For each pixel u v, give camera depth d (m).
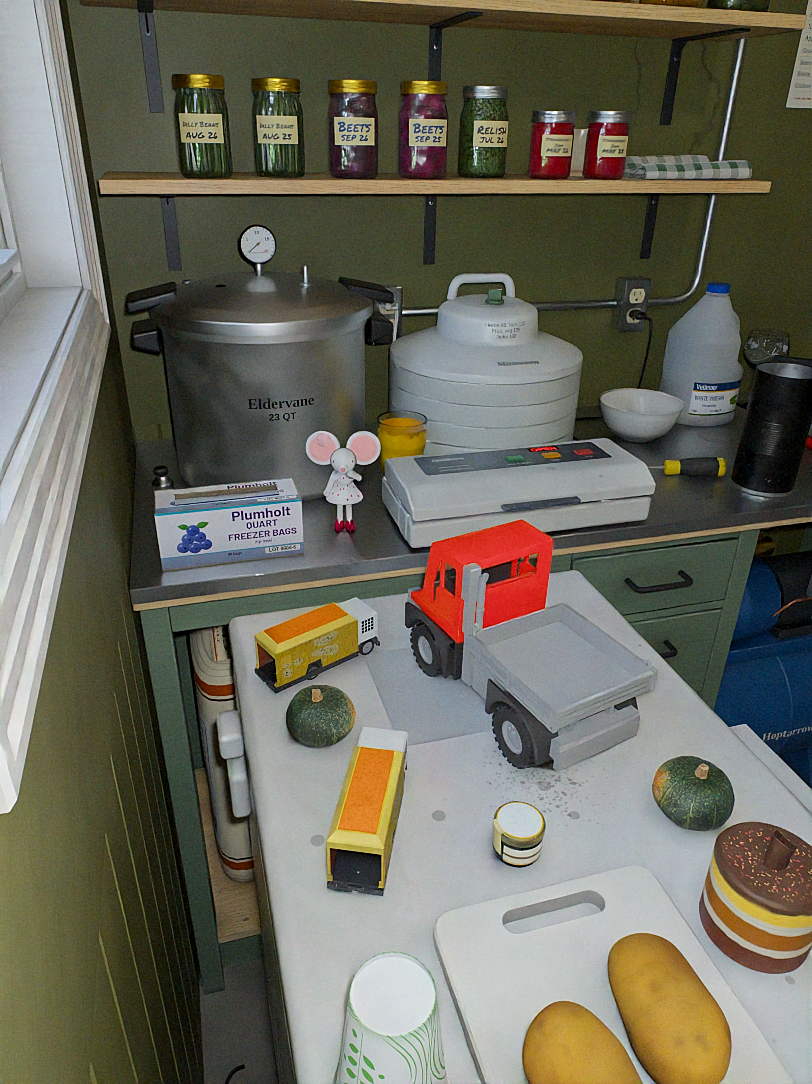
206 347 1.095
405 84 1.157
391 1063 0.457
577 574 1.143
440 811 0.740
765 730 1.731
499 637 0.832
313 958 0.606
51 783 0.447
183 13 1.182
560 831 0.721
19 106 0.806
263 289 1.126
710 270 1.630
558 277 1.543
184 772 1.186
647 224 1.539
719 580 1.317
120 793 0.720
